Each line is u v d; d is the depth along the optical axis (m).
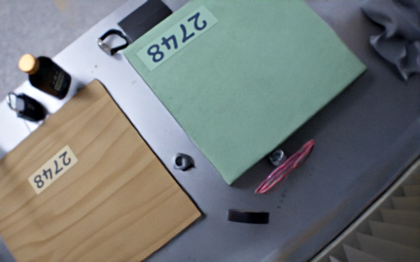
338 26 0.656
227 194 0.610
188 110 0.587
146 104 0.643
